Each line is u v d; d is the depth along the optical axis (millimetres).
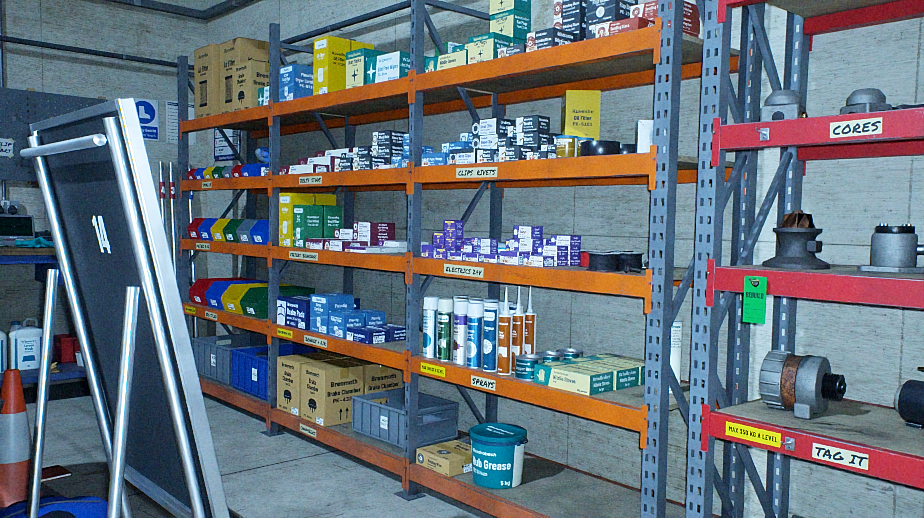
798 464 2473
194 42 5633
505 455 2878
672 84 2210
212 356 4697
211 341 4965
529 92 3238
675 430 2804
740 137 2055
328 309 3666
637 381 2658
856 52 2315
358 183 3391
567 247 2712
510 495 2829
